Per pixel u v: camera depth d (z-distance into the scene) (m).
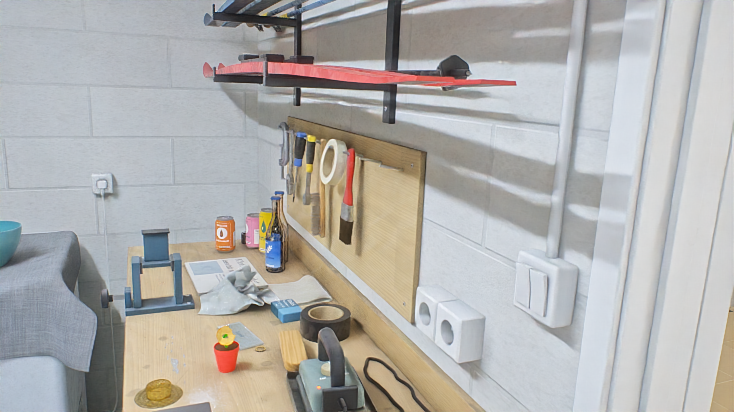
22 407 1.694
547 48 0.718
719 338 0.688
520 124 0.775
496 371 0.855
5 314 1.611
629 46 0.585
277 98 2.082
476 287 0.896
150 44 2.202
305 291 1.507
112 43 2.151
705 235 0.642
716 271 0.666
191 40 2.255
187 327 1.288
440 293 0.966
